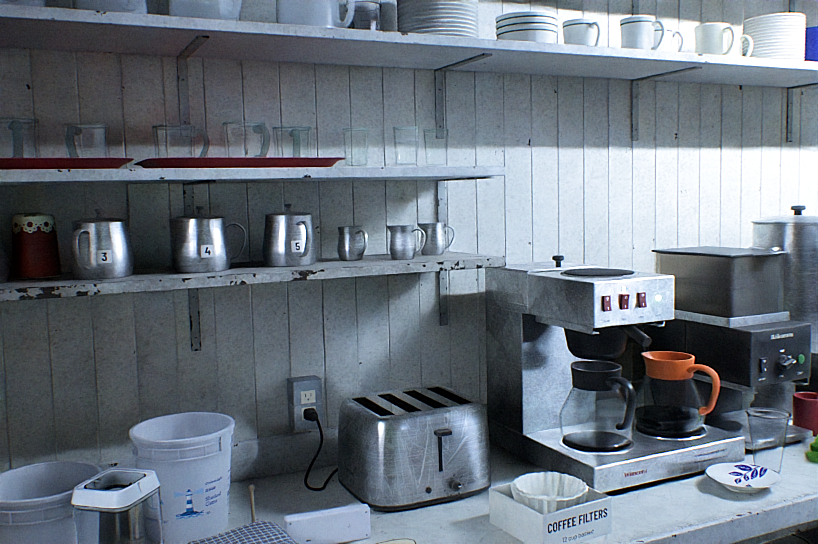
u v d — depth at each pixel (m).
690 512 1.591
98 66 1.651
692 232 2.382
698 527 1.523
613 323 1.644
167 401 1.760
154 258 1.727
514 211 2.110
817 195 2.603
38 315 1.637
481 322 2.091
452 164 2.021
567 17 2.137
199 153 1.751
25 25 1.383
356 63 1.861
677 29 2.301
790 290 2.175
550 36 1.877
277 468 1.862
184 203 1.738
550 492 1.586
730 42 2.197
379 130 1.929
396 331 1.987
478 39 1.696
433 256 1.837
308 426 1.851
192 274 1.533
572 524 1.455
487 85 2.047
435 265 1.692
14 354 1.623
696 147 2.365
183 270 1.569
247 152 1.796
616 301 1.643
